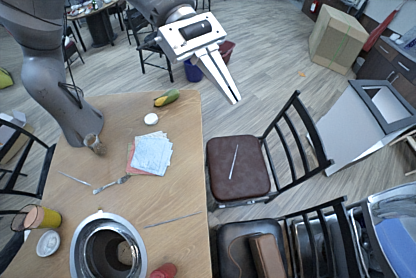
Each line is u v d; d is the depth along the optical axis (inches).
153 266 19.65
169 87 77.83
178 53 10.25
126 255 28.24
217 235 31.94
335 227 28.35
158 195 25.24
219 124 68.19
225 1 151.83
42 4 12.44
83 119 26.47
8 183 27.23
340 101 46.22
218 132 66.16
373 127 35.91
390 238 17.59
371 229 18.37
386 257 15.87
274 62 94.18
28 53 15.61
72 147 28.18
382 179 57.89
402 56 58.31
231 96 11.99
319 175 58.62
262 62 93.09
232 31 111.92
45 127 62.04
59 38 16.18
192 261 20.57
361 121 39.73
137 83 78.54
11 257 24.29
